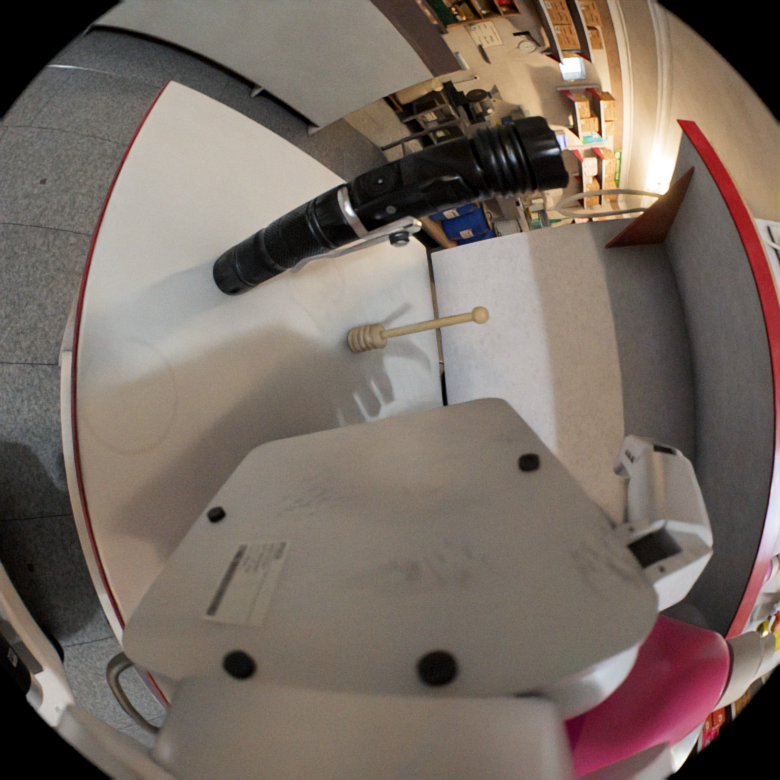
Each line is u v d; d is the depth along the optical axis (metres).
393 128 2.729
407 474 0.067
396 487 0.063
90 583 0.532
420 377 0.374
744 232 0.097
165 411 0.130
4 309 0.377
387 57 1.004
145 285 0.122
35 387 0.495
